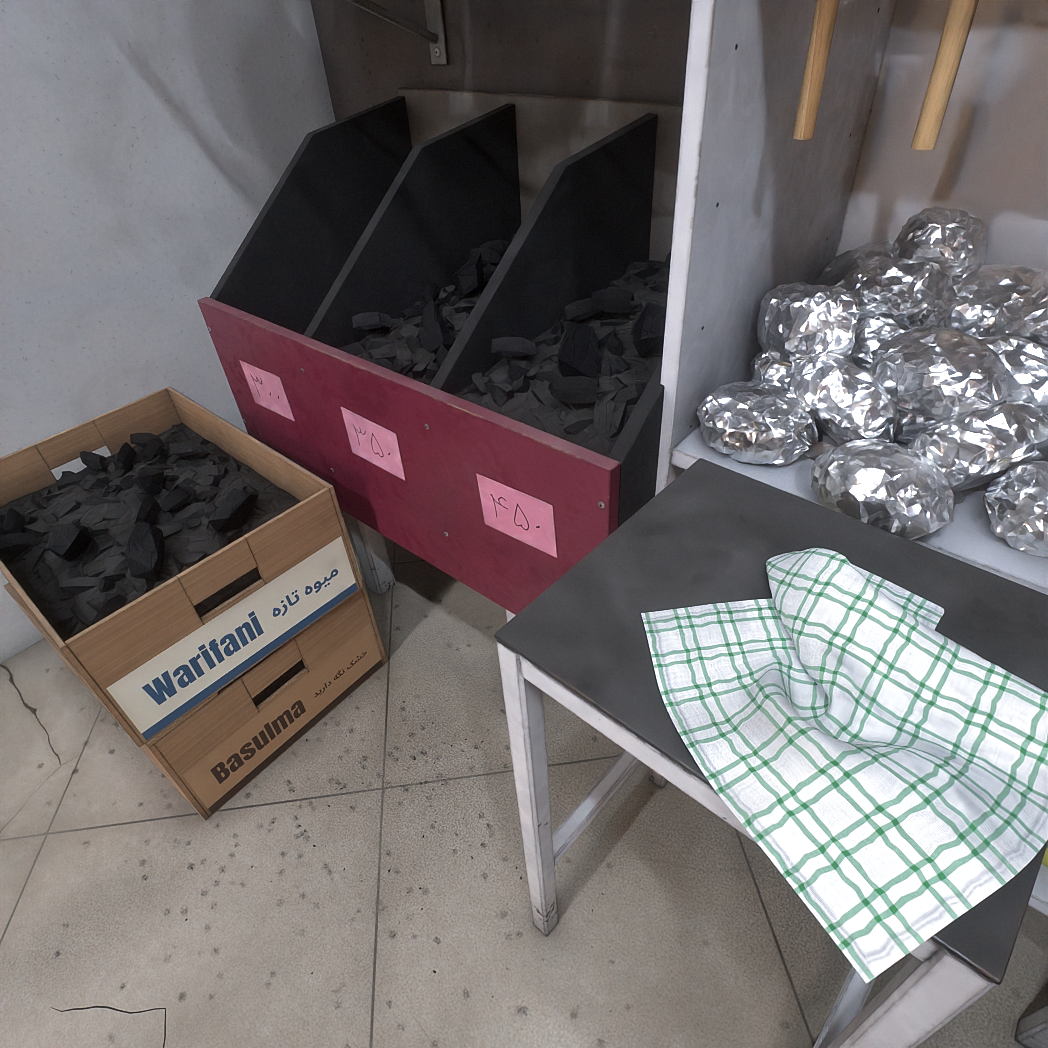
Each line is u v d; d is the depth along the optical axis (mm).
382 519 892
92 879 816
